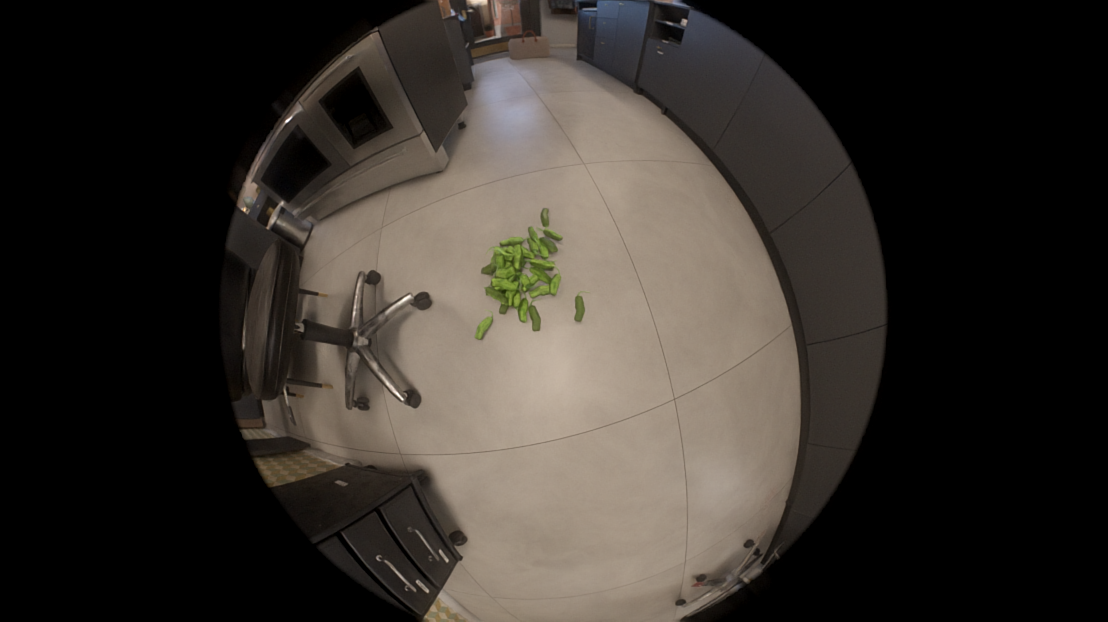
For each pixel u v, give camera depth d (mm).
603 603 277
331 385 534
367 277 575
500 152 758
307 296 642
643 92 921
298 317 617
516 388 550
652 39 418
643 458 492
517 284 571
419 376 558
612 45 702
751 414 494
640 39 474
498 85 1012
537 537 429
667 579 301
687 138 808
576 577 361
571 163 727
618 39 602
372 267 650
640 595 276
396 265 645
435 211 691
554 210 671
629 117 838
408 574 124
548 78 1022
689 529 396
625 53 685
